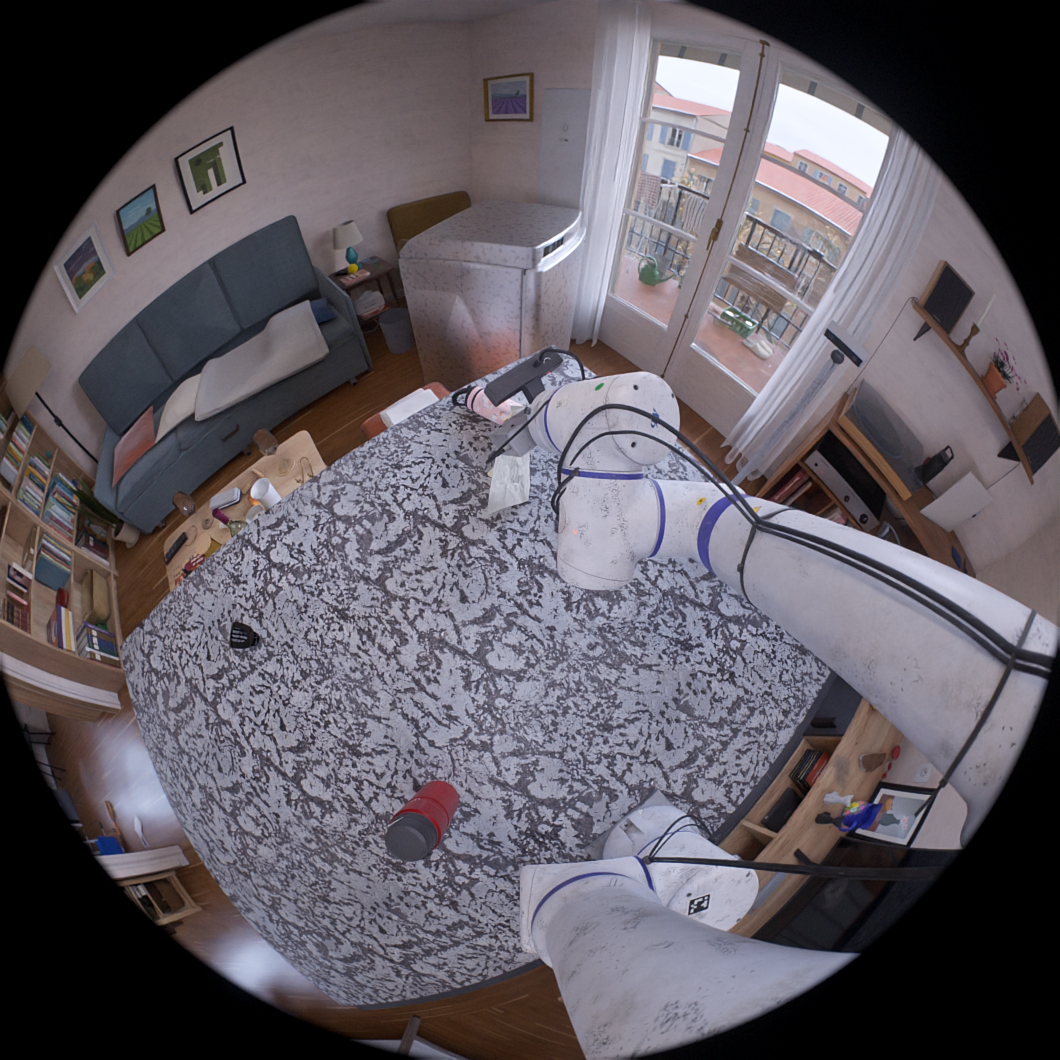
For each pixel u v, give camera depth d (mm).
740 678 660
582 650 692
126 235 545
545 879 318
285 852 434
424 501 833
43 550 609
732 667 672
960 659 64
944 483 818
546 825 529
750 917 441
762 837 691
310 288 1812
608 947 113
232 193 965
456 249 1091
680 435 285
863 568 137
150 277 933
